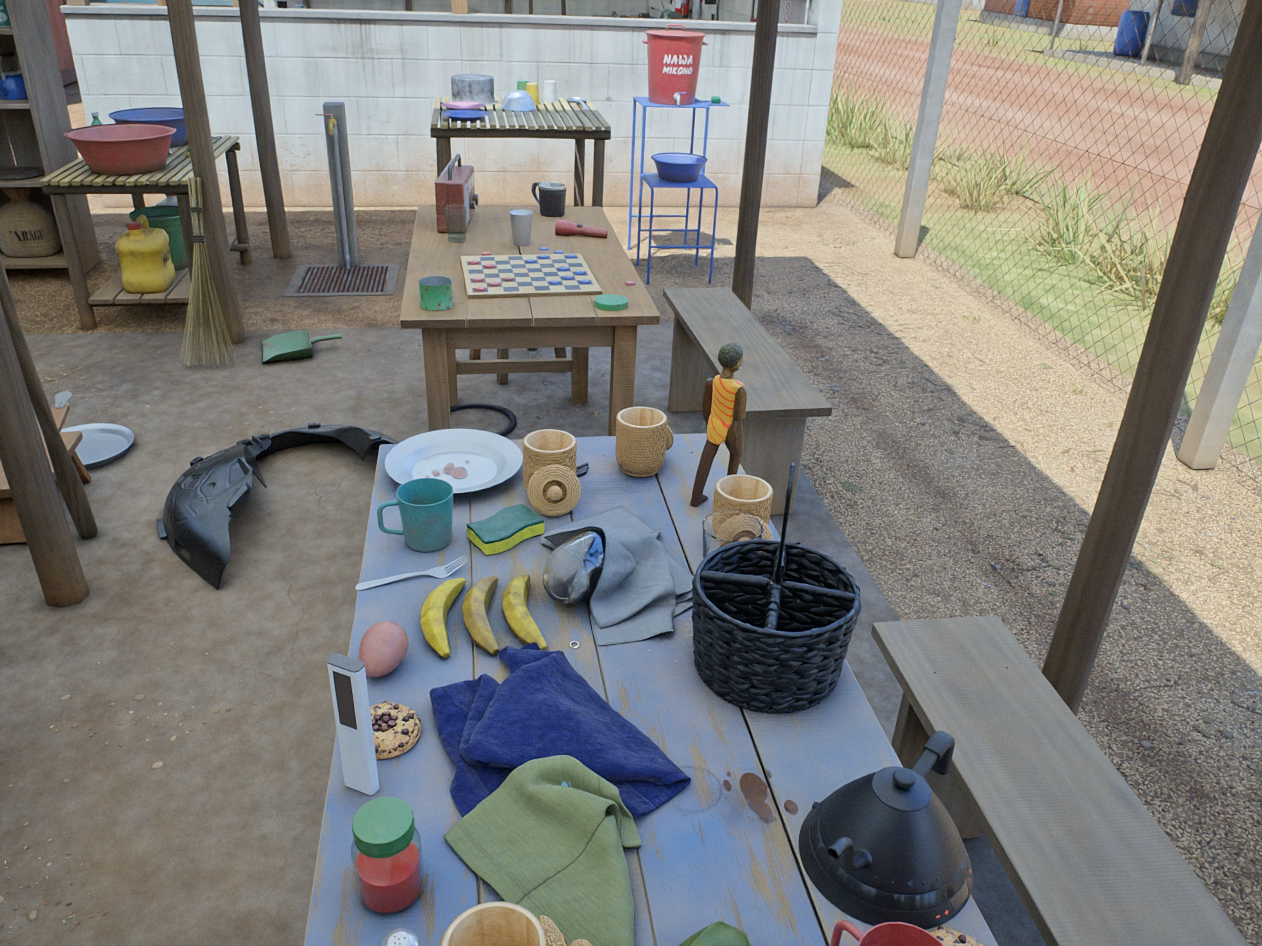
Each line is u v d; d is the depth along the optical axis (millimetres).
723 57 6261
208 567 2600
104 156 3936
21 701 2172
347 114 6077
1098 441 3624
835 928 850
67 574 2451
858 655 2443
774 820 1037
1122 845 1388
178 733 2108
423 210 3330
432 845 990
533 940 810
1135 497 1794
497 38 5999
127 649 2348
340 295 4750
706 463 1586
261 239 5591
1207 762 2156
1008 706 1646
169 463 3182
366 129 6138
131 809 1918
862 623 2562
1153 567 2865
